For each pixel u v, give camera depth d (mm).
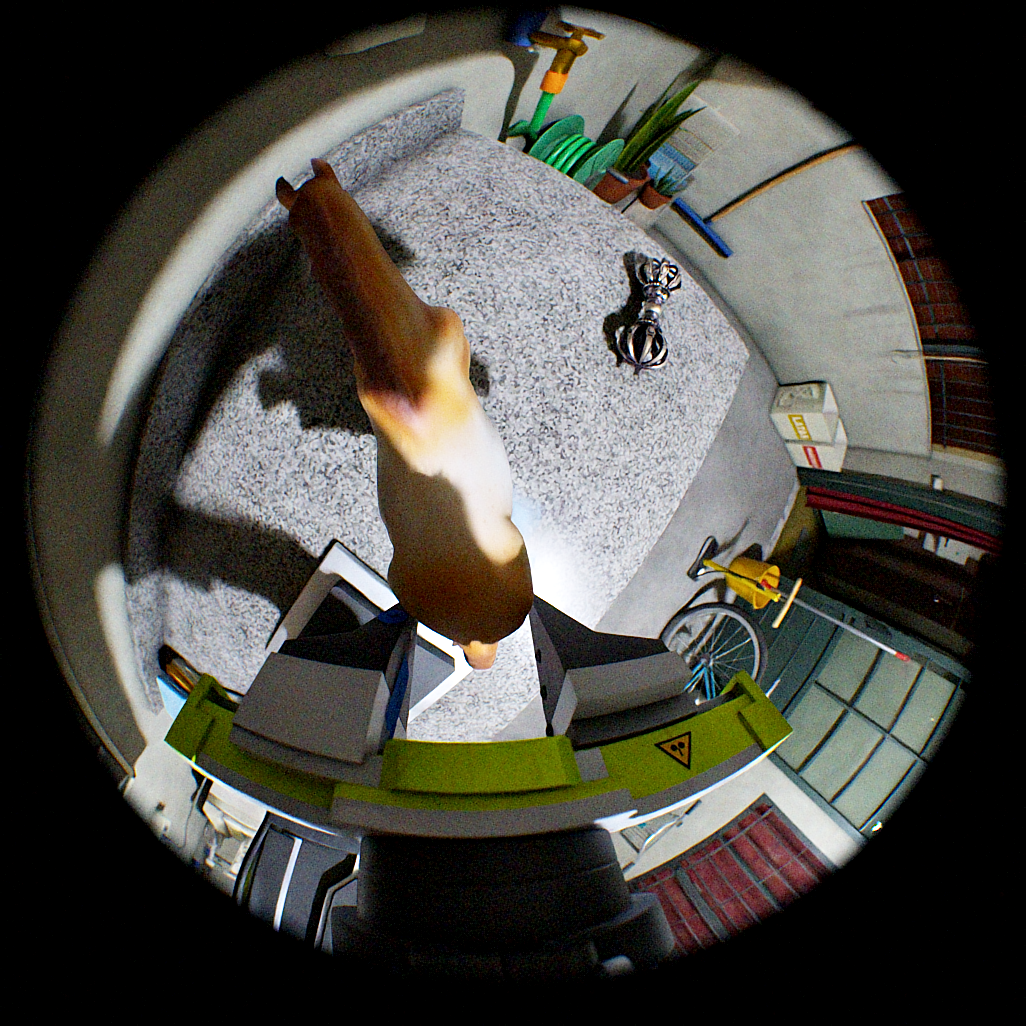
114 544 99
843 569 1505
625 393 268
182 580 196
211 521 201
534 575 280
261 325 183
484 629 94
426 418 78
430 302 218
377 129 104
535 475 263
